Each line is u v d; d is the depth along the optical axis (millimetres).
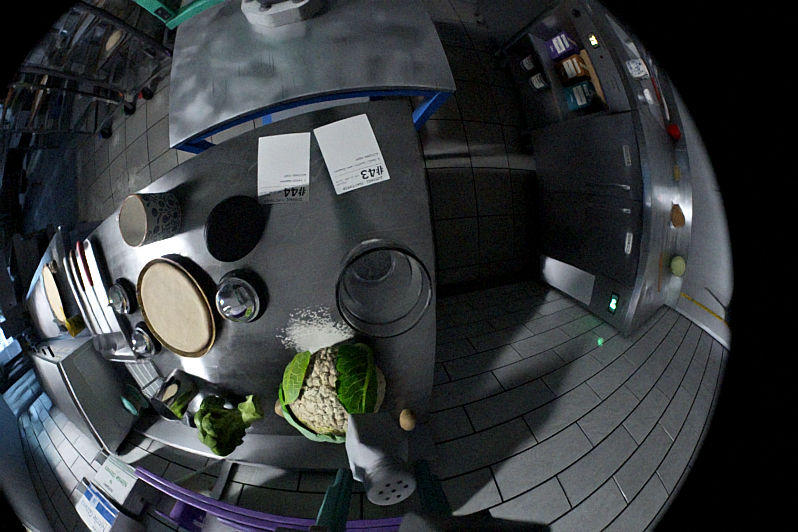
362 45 223
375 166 269
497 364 602
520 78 564
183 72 227
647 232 217
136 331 365
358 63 242
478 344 726
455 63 719
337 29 207
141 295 346
